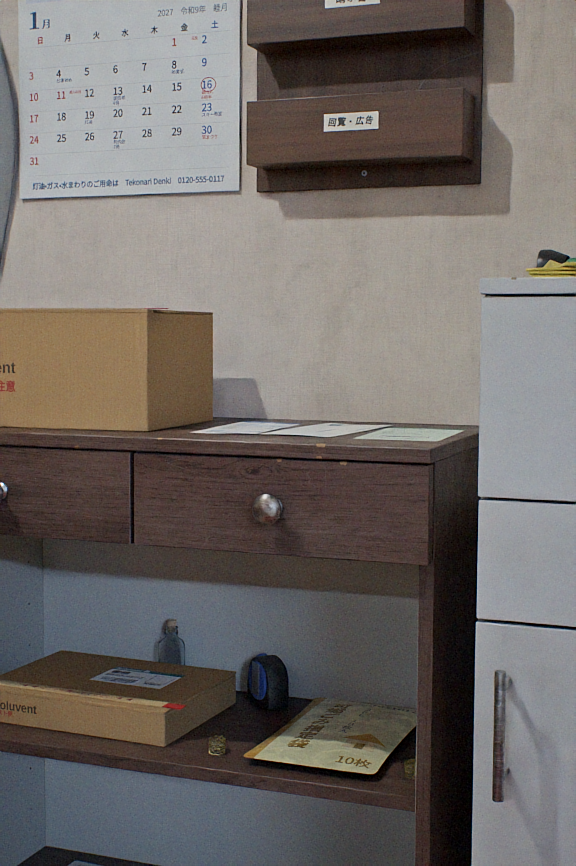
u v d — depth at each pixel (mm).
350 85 1711
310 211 1756
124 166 1848
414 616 1730
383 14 1626
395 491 1361
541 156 1637
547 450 1290
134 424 1545
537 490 1297
